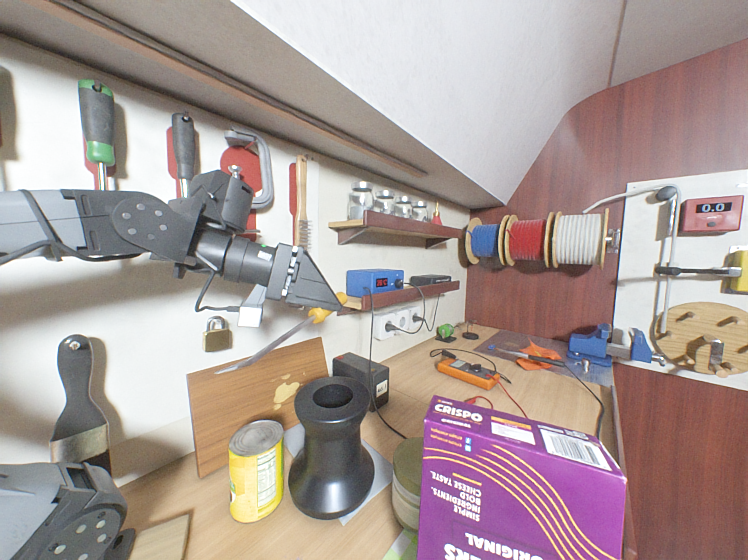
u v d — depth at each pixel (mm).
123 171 388
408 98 502
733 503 902
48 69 332
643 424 1034
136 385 416
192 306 466
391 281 740
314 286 362
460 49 522
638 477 1051
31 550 210
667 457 997
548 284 1218
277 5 297
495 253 1192
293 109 460
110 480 268
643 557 1054
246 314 311
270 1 291
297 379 597
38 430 346
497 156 925
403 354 991
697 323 908
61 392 358
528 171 1251
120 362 400
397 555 333
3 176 313
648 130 990
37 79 326
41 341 342
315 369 636
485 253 1220
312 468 395
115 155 381
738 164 863
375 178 831
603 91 1067
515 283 1309
